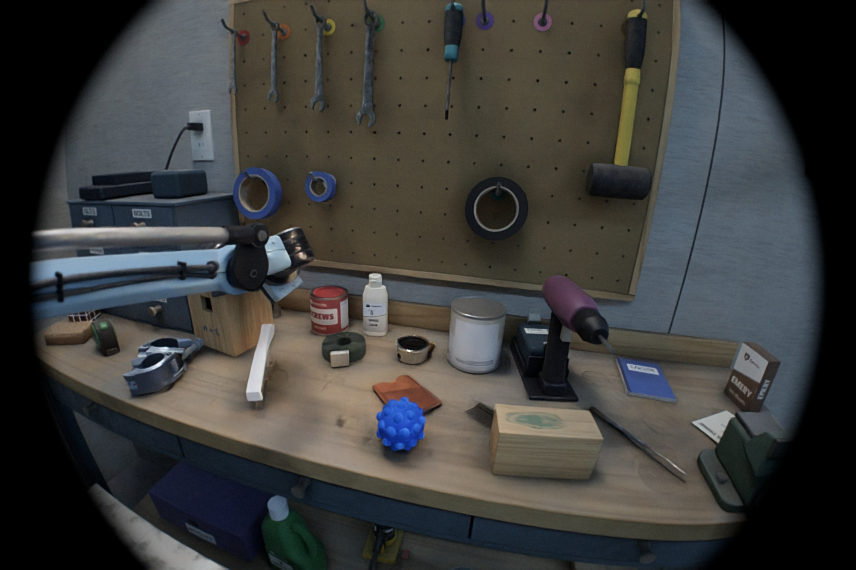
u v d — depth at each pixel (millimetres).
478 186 631
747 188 599
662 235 665
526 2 568
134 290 271
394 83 661
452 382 627
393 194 731
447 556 913
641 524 369
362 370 649
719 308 682
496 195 688
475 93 637
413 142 689
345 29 645
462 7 560
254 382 508
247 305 674
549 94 611
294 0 643
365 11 626
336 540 939
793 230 596
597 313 464
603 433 512
